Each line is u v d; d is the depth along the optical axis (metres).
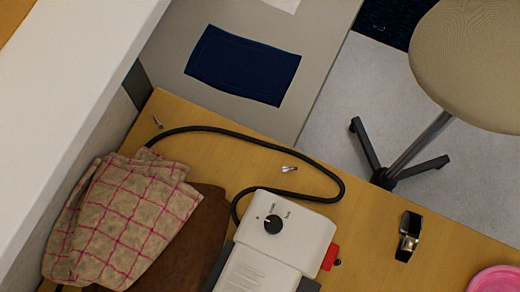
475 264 0.753
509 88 0.733
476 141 1.758
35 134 0.280
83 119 0.284
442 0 0.790
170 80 0.987
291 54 1.005
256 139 0.799
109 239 0.681
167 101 0.824
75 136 0.282
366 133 1.696
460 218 1.679
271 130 0.959
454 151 1.747
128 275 0.682
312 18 1.030
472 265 0.752
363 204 0.777
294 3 1.039
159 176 0.734
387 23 1.890
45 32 0.299
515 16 0.612
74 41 0.297
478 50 0.715
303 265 0.667
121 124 0.782
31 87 0.288
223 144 0.803
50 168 0.275
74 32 0.299
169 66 0.996
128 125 0.809
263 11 1.034
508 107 0.768
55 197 0.680
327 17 1.031
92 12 0.303
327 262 0.712
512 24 0.628
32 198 0.270
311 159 0.791
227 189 0.782
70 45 0.296
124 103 0.760
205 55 1.003
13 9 0.288
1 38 0.290
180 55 1.003
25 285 0.708
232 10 1.034
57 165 0.277
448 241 0.762
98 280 0.661
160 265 0.717
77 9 0.303
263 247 0.678
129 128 0.818
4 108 0.285
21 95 0.287
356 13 1.036
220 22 1.025
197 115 0.817
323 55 1.006
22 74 0.291
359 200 0.779
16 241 0.269
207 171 0.790
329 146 1.748
